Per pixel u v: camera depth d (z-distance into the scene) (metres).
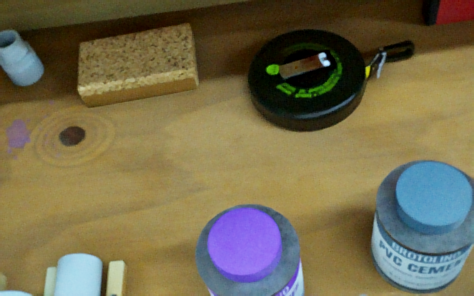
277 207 0.483
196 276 0.461
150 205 0.501
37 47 0.623
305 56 0.526
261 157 0.511
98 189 0.517
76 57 0.607
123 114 0.558
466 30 0.555
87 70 0.555
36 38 0.630
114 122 0.554
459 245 0.365
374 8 0.586
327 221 0.471
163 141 0.535
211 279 0.375
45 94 0.585
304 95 0.509
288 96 0.511
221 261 0.362
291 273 0.370
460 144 0.491
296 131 0.521
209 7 0.619
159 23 0.617
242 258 0.361
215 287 0.372
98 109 0.566
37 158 0.544
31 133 0.561
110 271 0.458
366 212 0.470
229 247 0.366
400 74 0.538
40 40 0.628
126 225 0.494
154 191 0.508
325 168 0.497
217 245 0.368
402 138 0.502
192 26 0.608
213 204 0.493
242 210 0.379
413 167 0.379
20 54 0.568
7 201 0.523
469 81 0.524
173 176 0.513
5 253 0.496
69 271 0.442
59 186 0.524
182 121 0.544
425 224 0.359
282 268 0.372
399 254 0.387
